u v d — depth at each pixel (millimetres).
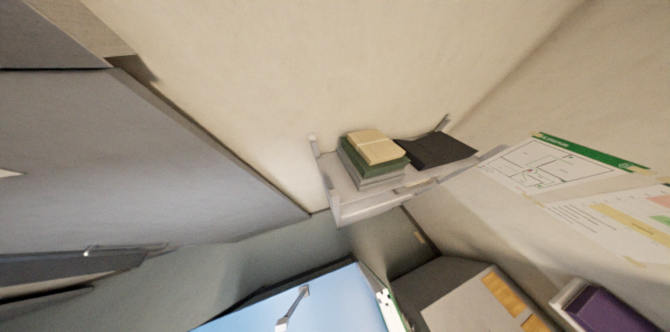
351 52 358
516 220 792
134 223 606
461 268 1073
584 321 499
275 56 316
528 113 627
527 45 531
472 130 856
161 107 289
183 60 275
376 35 344
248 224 1166
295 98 416
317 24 292
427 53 428
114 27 220
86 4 197
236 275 1359
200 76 304
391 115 630
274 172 723
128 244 764
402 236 1690
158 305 1190
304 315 703
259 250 1528
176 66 279
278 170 719
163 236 822
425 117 735
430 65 468
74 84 218
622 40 414
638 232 481
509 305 811
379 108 567
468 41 437
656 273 474
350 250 1556
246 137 480
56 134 263
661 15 365
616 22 414
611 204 510
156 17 224
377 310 724
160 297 1227
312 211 1783
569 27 481
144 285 1283
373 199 858
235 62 302
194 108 353
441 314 776
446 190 1178
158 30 236
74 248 624
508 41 487
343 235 1677
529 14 425
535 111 607
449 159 667
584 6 448
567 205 605
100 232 582
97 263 1161
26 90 208
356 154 467
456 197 1109
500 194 824
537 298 815
